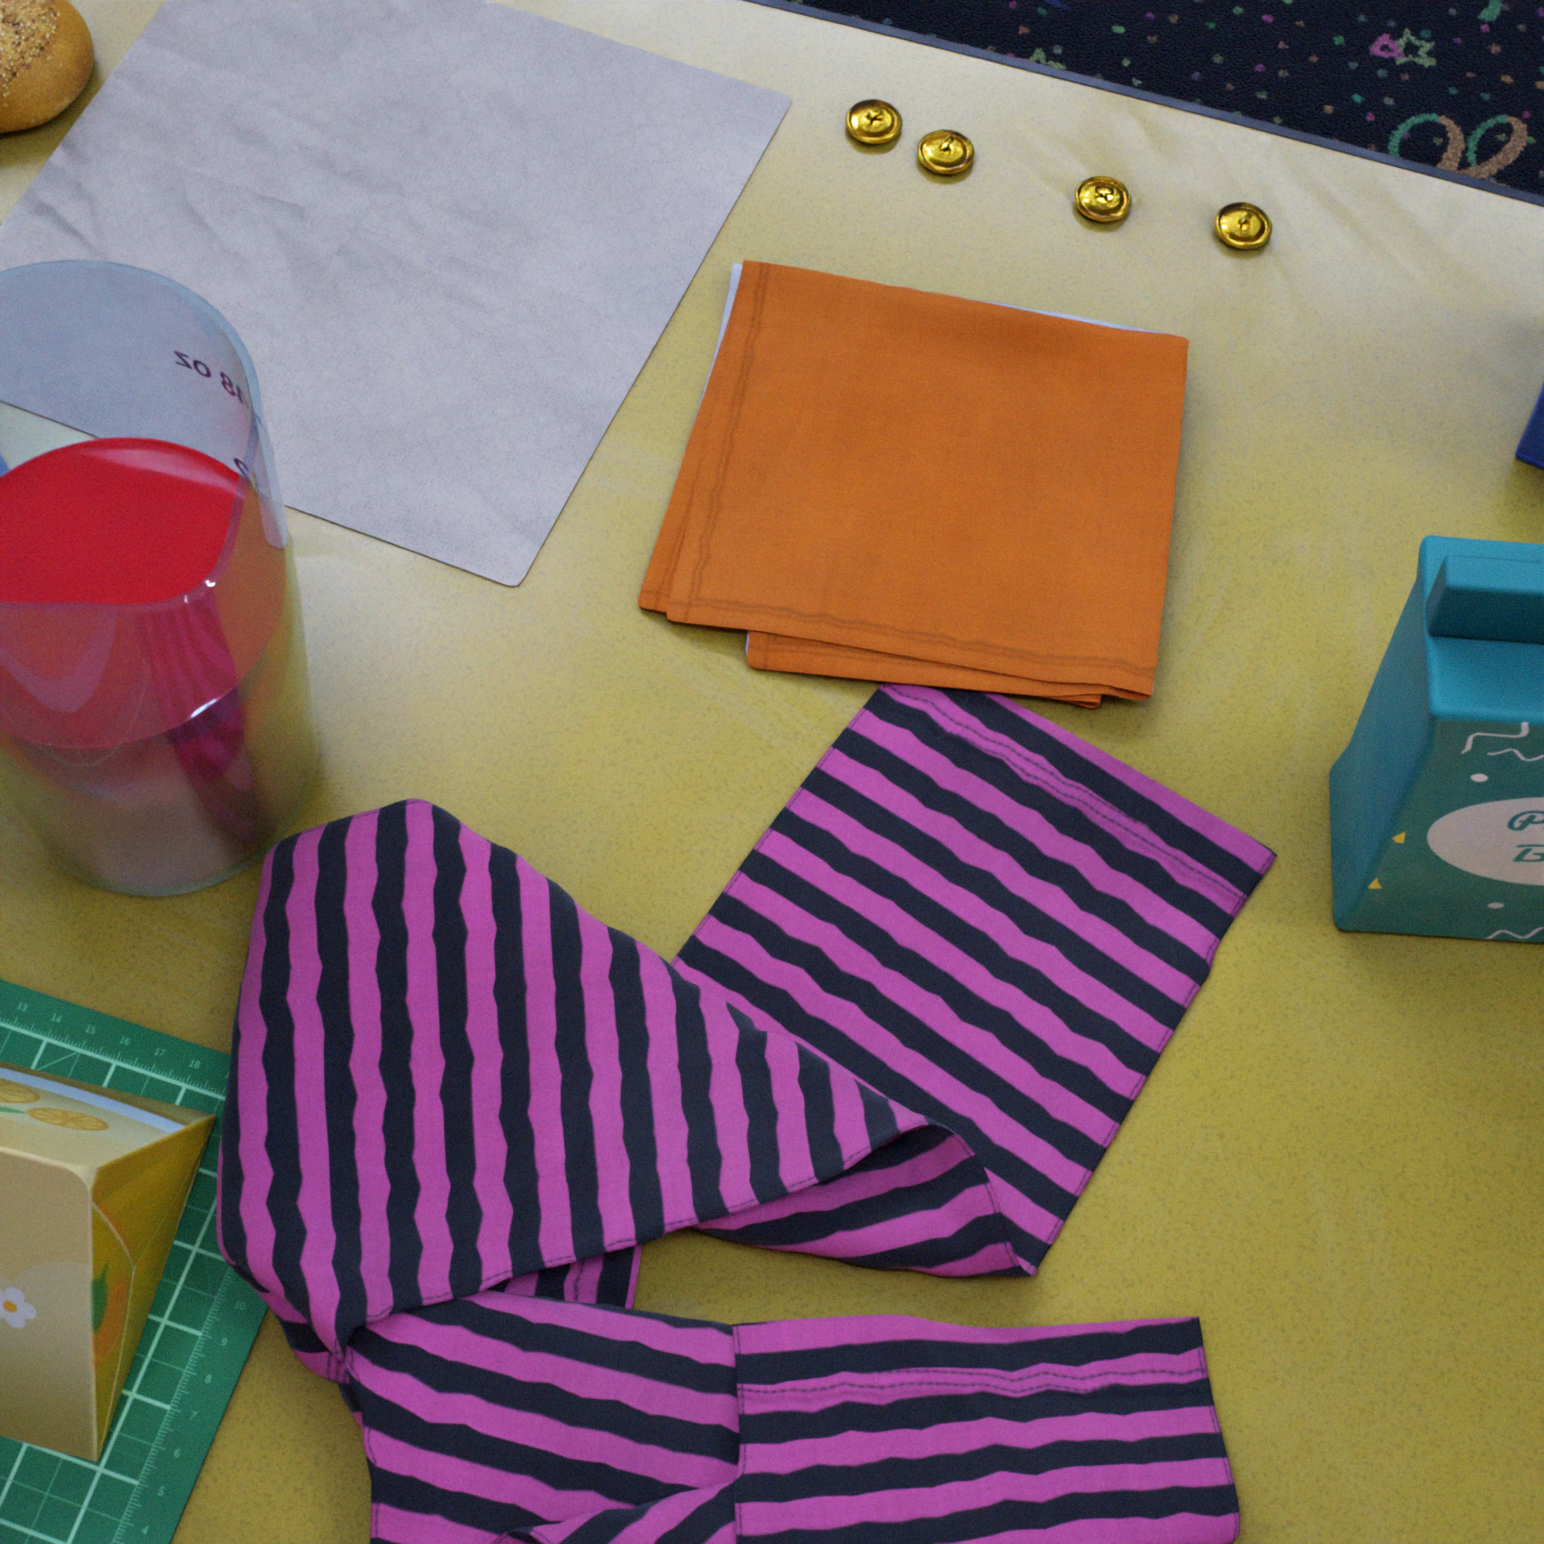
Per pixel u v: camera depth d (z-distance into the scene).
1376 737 0.865
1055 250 1.062
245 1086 0.865
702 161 1.081
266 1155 0.848
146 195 1.072
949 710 0.958
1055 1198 0.871
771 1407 0.824
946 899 0.922
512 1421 0.822
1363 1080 0.894
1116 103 1.099
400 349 1.035
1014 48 2.104
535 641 0.973
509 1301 0.840
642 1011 0.883
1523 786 0.824
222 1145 0.859
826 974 0.909
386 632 0.975
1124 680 0.951
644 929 0.919
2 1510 0.819
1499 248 1.065
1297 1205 0.873
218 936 0.916
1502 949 0.917
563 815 0.940
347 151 1.082
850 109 1.090
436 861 0.904
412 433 1.016
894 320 1.029
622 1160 0.859
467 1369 0.827
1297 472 1.011
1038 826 0.936
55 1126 0.810
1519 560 0.781
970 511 0.991
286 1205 0.836
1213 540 0.996
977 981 0.908
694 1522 0.803
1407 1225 0.869
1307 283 1.055
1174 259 1.060
